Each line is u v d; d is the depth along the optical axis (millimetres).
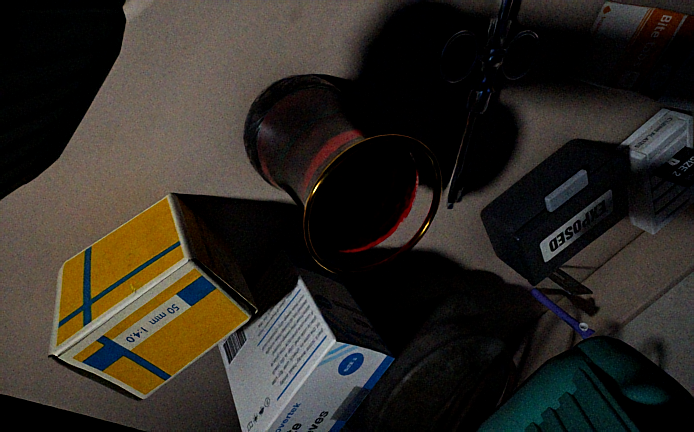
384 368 231
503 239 327
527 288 427
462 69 262
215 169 224
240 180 233
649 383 93
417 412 295
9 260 205
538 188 323
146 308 178
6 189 76
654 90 271
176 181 218
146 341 186
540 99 304
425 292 317
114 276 188
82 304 184
